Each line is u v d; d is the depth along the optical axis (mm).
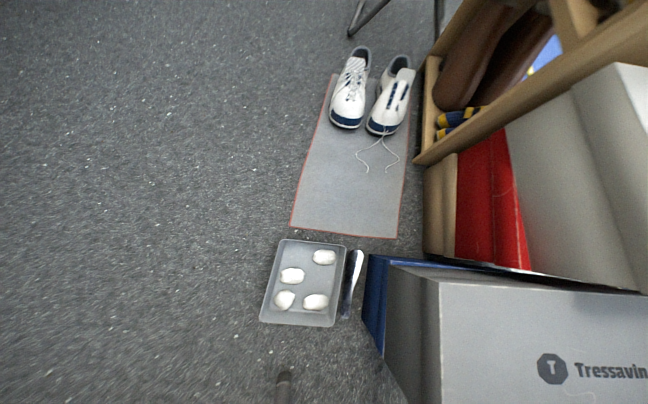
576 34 199
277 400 287
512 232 247
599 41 185
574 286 229
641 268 152
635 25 170
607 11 206
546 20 377
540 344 176
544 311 185
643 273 151
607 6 214
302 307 378
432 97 507
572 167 205
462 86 442
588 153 195
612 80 184
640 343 187
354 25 613
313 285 392
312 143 487
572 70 216
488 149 324
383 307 295
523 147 259
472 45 410
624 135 172
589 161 193
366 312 363
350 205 451
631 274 158
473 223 313
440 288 180
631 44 184
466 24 471
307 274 396
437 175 441
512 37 428
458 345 168
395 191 475
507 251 246
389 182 481
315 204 441
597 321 189
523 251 234
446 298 178
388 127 474
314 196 446
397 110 458
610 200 174
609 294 199
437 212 414
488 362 167
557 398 165
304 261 403
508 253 244
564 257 200
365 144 505
